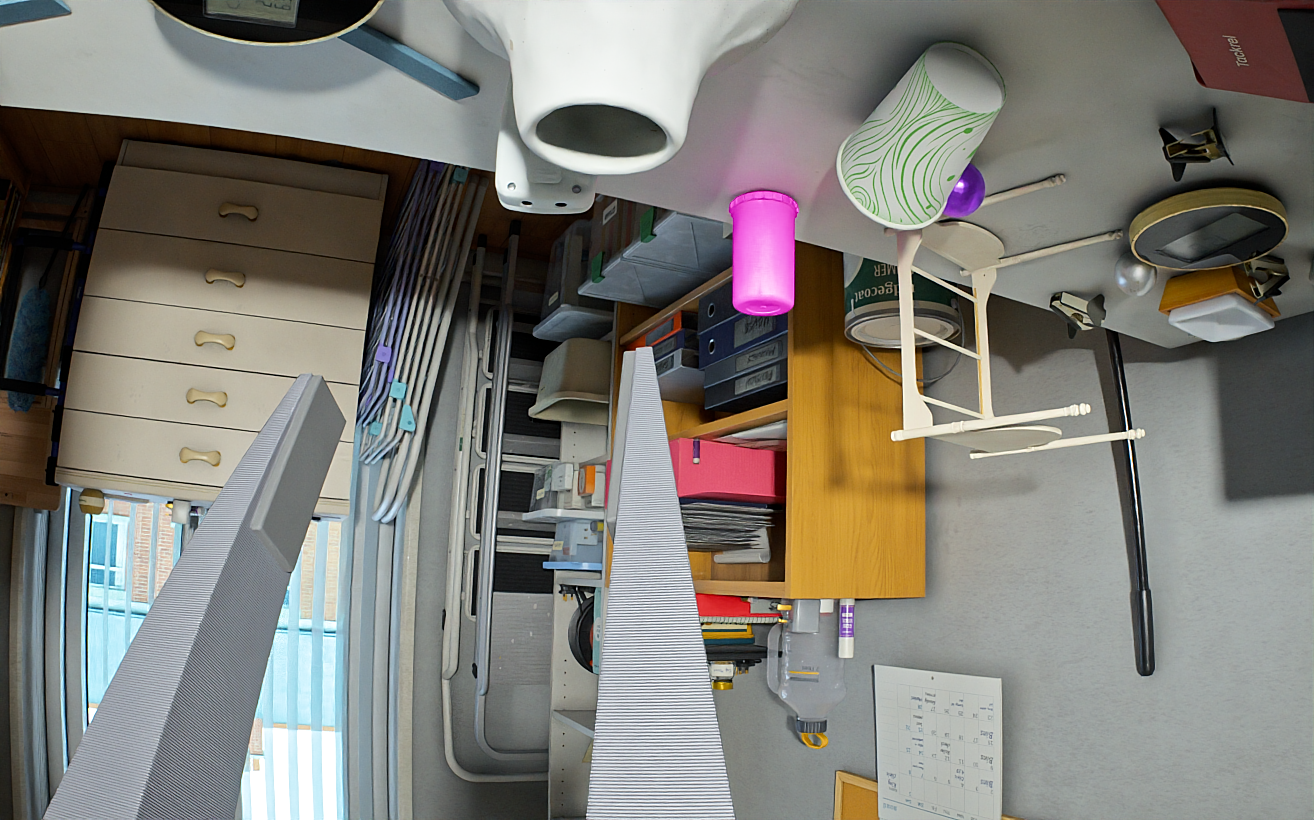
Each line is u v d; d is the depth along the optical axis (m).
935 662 1.399
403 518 2.517
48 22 0.374
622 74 0.271
